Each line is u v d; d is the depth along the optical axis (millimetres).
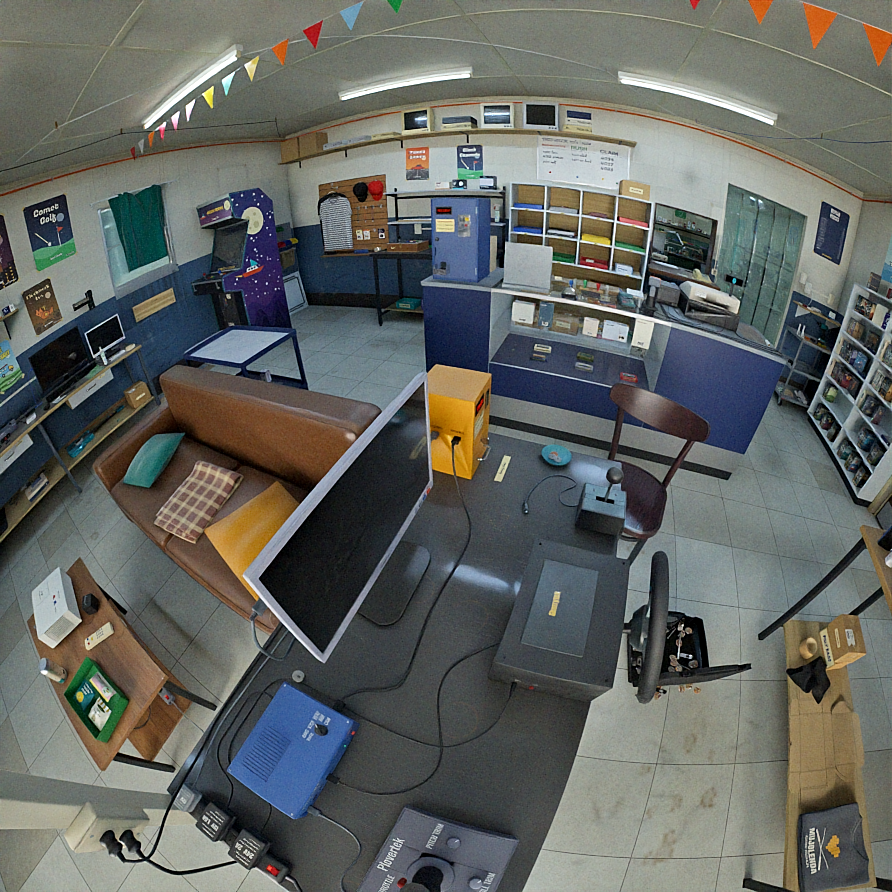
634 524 1185
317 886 218
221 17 558
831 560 1248
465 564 786
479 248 1847
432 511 913
